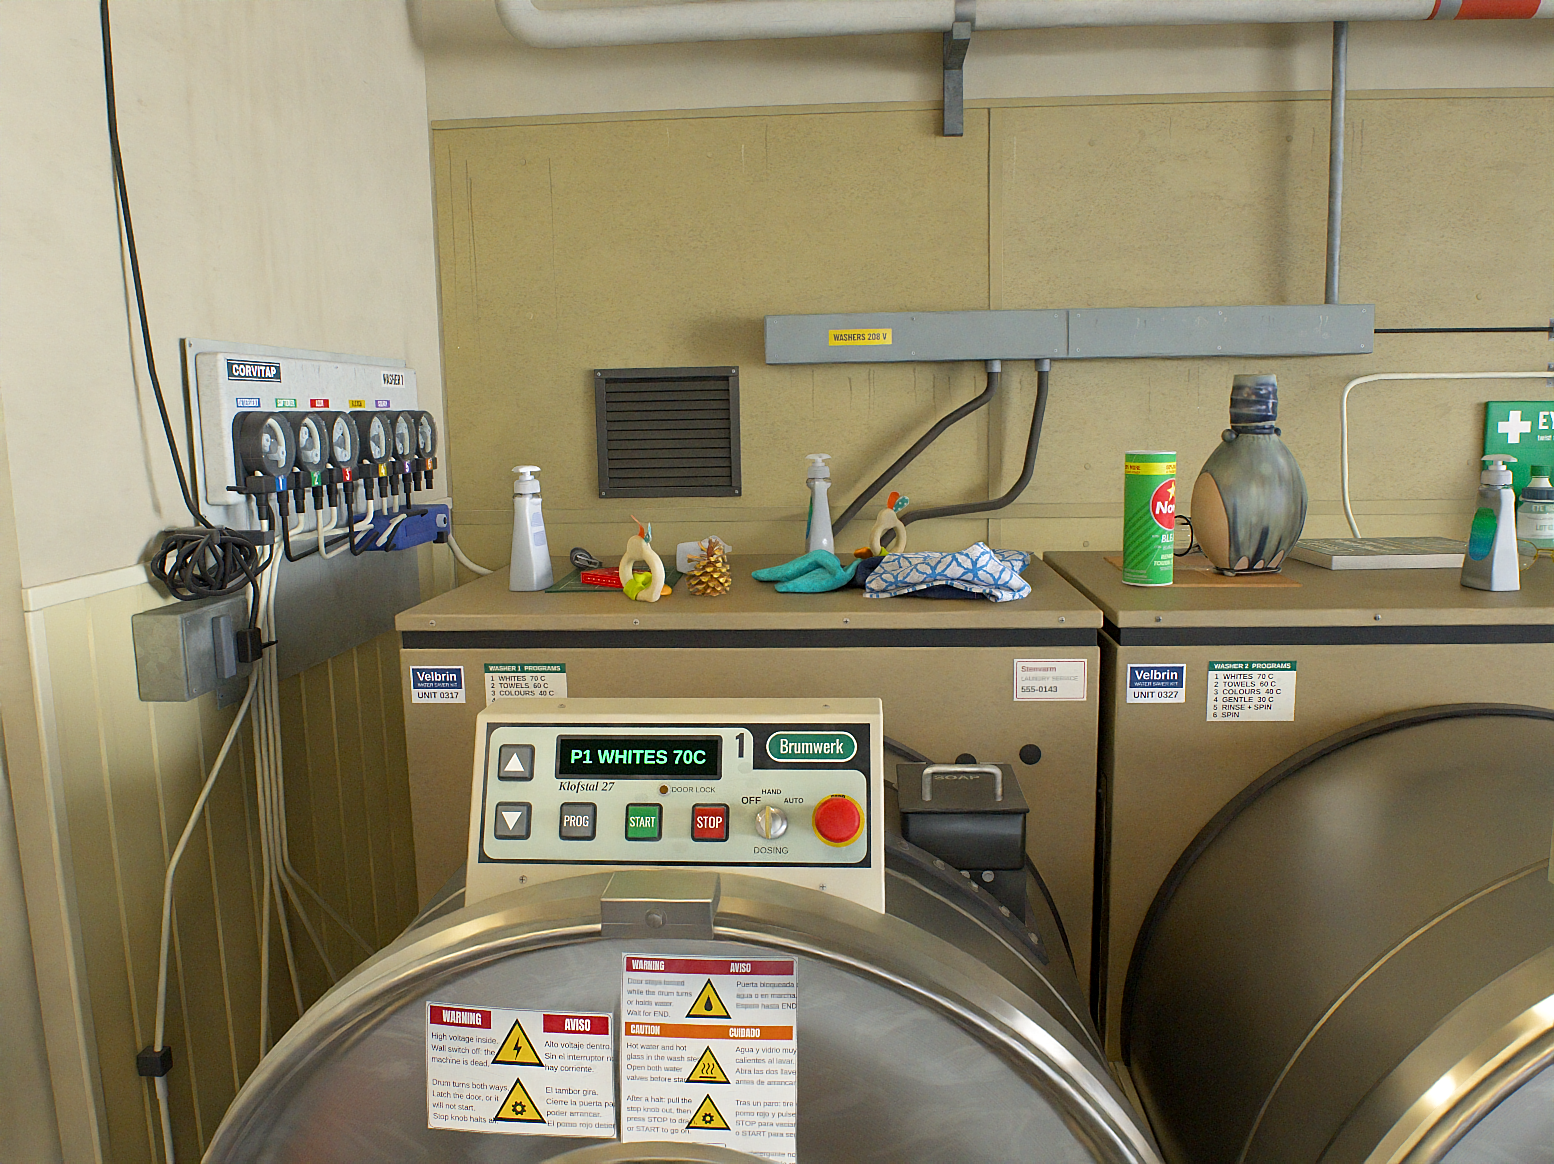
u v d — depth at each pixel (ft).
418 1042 2.907
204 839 5.229
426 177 8.055
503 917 2.774
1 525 4.082
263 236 5.831
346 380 6.384
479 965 2.891
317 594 6.305
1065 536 8.163
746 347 8.127
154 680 4.741
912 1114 2.804
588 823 2.938
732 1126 2.814
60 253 4.314
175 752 5.015
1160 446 8.026
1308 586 4.965
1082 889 4.659
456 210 8.127
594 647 4.664
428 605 4.897
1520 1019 2.644
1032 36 7.705
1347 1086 3.012
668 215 8.031
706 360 8.159
